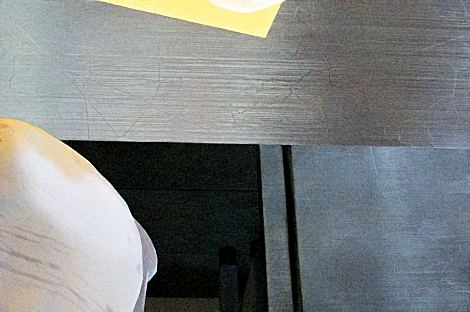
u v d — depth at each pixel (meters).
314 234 1.617
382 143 0.364
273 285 1.611
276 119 0.349
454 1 0.301
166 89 0.332
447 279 1.600
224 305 2.279
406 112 0.348
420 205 1.661
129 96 0.335
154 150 2.015
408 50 0.320
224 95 0.336
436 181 1.686
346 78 0.331
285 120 0.350
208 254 2.399
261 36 0.310
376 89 0.337
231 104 0.341
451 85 0.336
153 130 0.352
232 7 0.221
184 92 0.334
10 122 0.055
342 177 1.672
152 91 0.333
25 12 0.298
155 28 0.307
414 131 0.358
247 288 2.187
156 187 2.131
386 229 1.633
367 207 1.649
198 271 2.363
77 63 0.319
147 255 0.060
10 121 0.055
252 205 2.207
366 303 1.567
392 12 0.305
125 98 0.336
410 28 0.311
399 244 1.622
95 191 0.056
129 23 0.304
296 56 0.321
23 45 0.311
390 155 1.702
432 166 1.699
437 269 1.607
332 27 0.310
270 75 0.328
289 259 1.636
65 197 0.053
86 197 0.054
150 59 0.319
